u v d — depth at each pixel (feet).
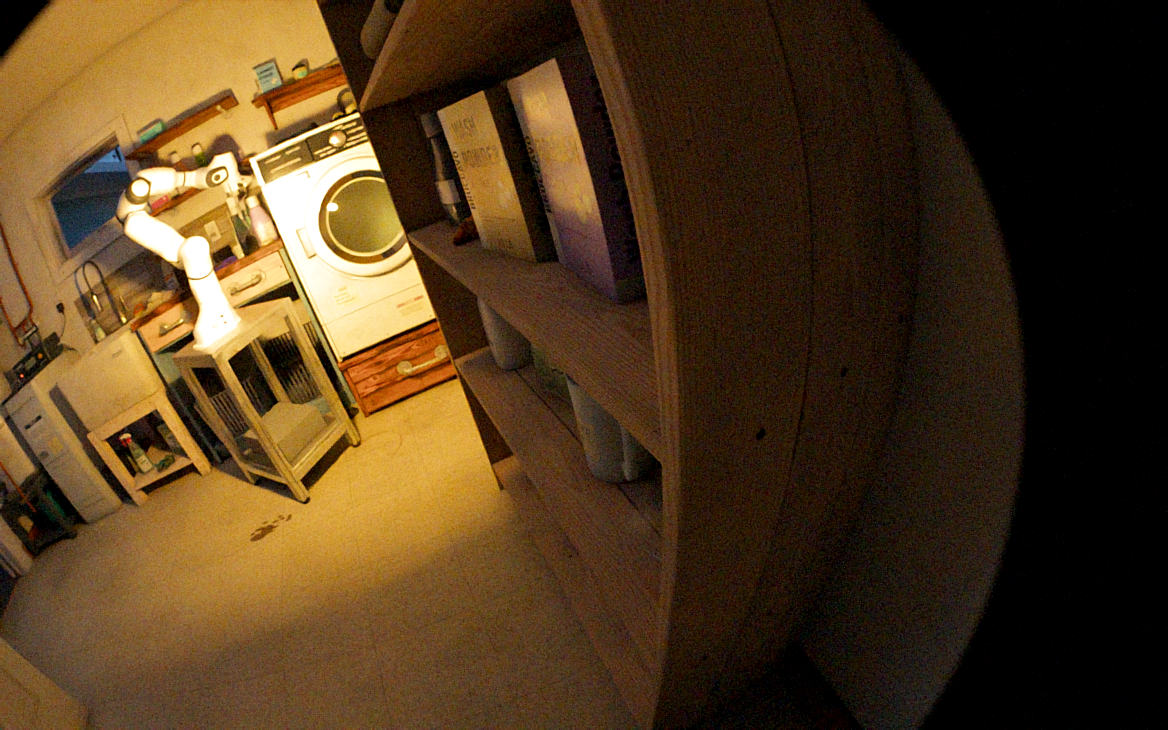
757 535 1.014
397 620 3.867
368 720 3.034
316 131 4.933
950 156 0.485
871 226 0.659
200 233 7.218
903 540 1.115
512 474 4.474
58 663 3.984
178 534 5.993
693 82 0.451
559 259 1.797
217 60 5.775
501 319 3.363
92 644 4.280
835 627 1.629
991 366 0.584
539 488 2.484
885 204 0.647
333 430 6.154
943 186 0.572
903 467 1.091
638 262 1.293
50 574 6.036
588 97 1.028
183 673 3.740
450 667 3.315
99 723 3.103
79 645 4.285
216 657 3.885
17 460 6.157
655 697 1.517
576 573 3.301
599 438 2.162
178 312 6.006
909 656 1.004
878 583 1.283
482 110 1.586
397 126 3.040
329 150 5.071
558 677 2.965
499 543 4.301
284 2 5.562
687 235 0.556
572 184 1.305
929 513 0.958
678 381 0.673
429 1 0.901
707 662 1.444
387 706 3.120
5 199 5.178
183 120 5.598
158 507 6.856
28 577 6.162
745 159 0.521
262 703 3.323
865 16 0.396
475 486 5.081
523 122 1.464
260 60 6.049
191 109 6.086
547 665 3.084
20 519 6.801
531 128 1.416
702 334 0.640
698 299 0.608
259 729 3.073
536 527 3.825
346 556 4.746
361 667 3.509
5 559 5.981
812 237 0.628
